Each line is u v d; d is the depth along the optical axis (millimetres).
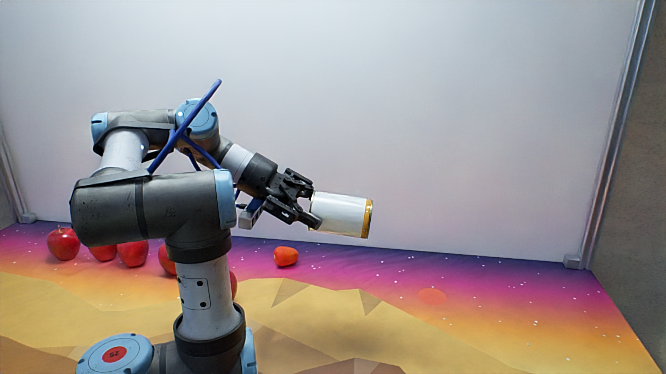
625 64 917
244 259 1145
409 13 963
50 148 1265
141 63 1117
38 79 1187
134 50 1108
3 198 1503
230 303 559
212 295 529
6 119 1254
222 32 1051
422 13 959
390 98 1040
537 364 796
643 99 999
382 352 826
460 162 1069
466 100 1011
